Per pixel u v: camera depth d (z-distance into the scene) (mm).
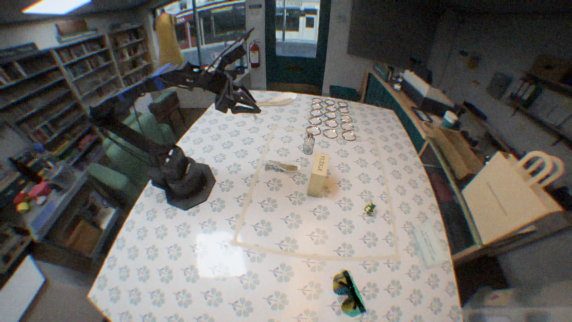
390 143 750
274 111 908
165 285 294
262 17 2012
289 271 372
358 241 426
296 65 2600
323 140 743
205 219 465
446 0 1047
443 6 1116
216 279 339
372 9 1620
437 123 810
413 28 1618
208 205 501
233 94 337
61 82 910
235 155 665
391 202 515
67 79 907
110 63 1609
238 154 670
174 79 280
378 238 427
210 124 822
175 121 2400
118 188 790
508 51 668
